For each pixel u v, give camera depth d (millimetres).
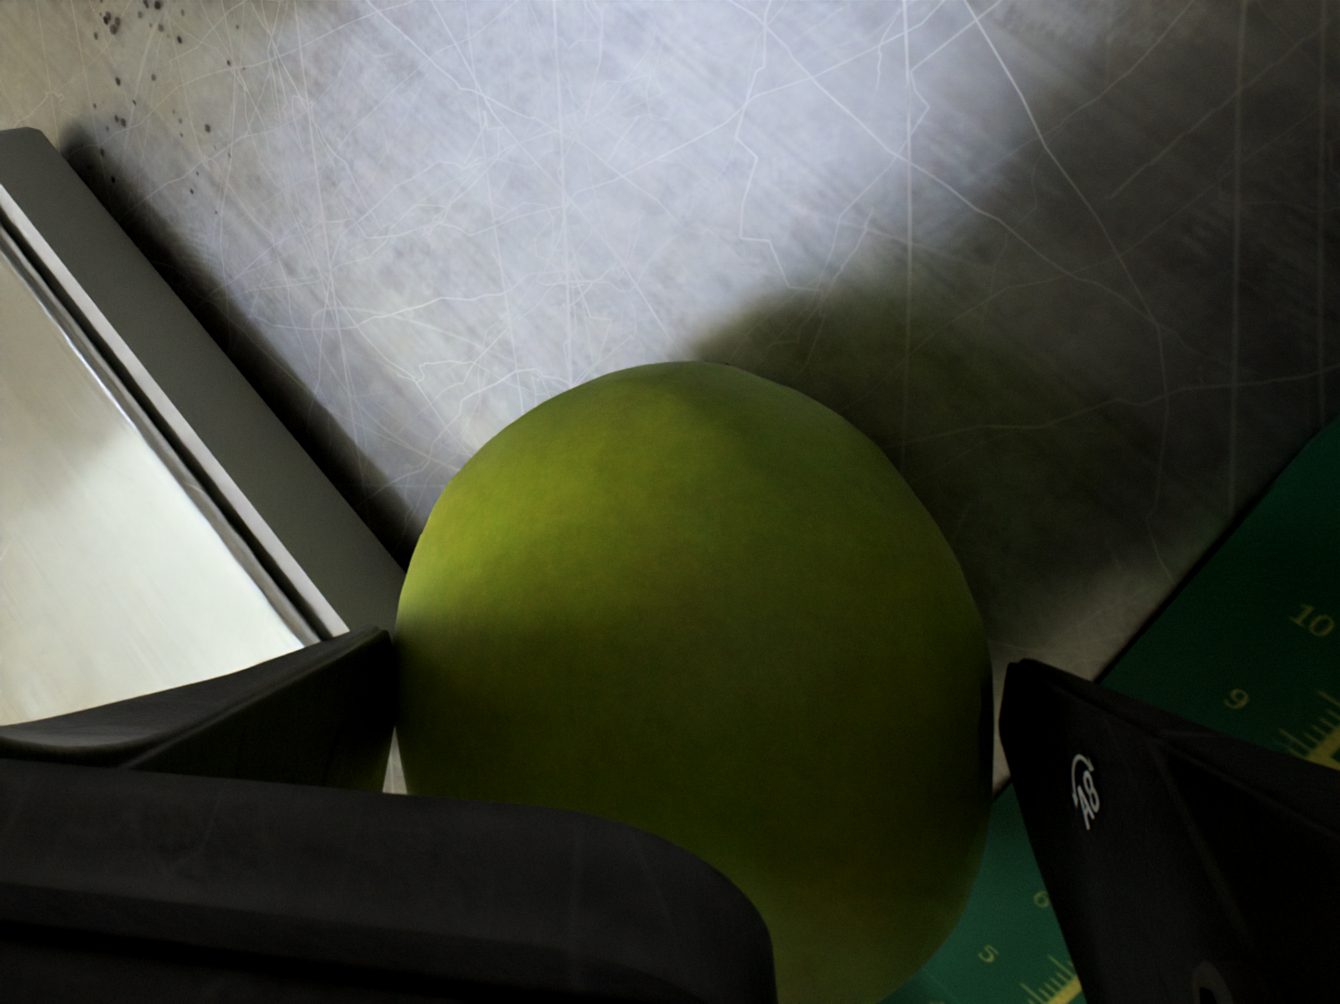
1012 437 146
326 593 200
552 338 187
